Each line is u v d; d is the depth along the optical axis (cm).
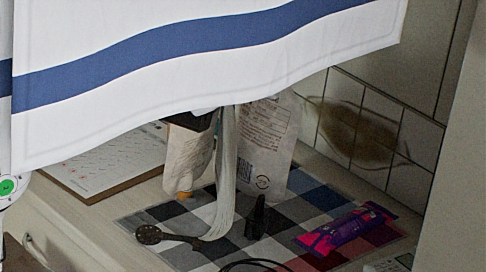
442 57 183.9
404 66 190.6
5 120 87.5
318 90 206.6
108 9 85.2
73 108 87.2
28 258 190.2
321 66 102.9
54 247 199.0
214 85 95.8
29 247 206.1
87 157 206.1
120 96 90.5
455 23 180.4
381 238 190.3
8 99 86.7
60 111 86.5
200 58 93.9
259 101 192.7
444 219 118.6
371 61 195.9
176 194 198.6
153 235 187.2
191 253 185.0
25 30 81.0
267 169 194.3
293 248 187.0
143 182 201.3
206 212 194.5
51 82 84.6
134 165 204.6
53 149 87.9
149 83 92.4
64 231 192.3
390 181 199.1
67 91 86.0
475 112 111.7
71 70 85.2
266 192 196.5
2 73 85.3
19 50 81.6
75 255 194.1
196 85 95.1
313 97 207.9
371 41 105.5
